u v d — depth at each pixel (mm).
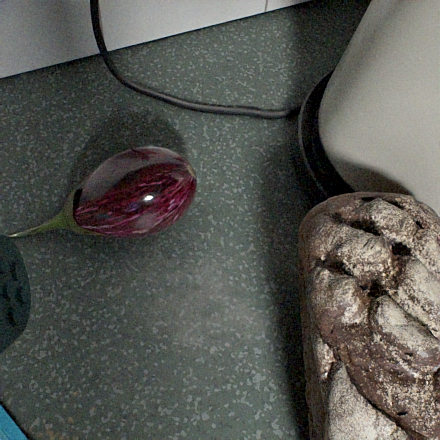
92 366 325
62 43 429
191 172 338
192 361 330
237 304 351
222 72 454
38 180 389
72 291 348
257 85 449
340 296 246
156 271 359
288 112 428
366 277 256
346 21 495
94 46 444
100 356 328
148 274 357
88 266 358
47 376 321
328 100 364
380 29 293
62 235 368
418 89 284
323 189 369
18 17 395
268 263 367
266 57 466
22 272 89
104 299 347
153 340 335
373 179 340
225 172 403
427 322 245
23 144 404
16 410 310
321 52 473
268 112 426
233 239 375
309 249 278
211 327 342
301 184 394
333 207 289
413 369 232
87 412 312
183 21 461
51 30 415
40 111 421
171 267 361
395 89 295
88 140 410
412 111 294
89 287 350
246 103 438
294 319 348
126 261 361
